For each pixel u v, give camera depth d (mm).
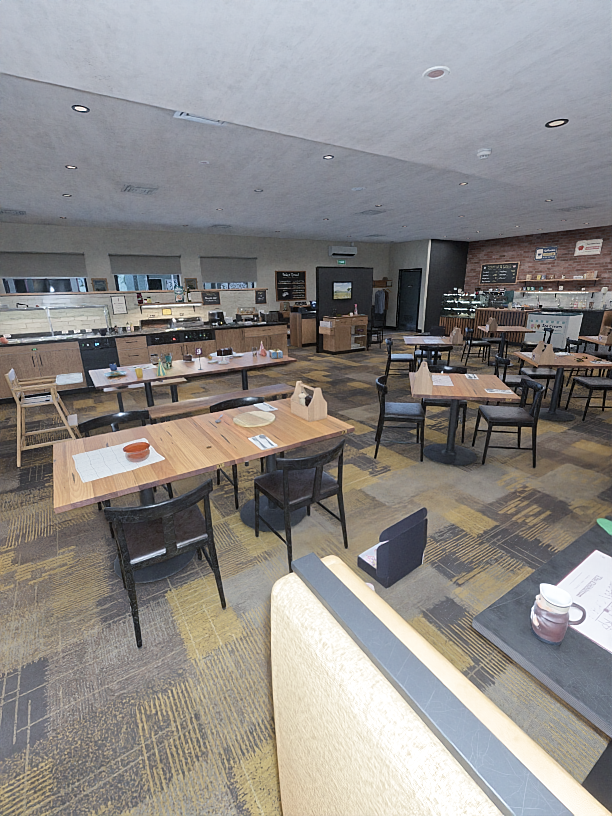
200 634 1871
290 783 736
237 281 10808
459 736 412
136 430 2512
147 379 3910
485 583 2155
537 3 1348
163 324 7164
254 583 2185
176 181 5055
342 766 517
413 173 4885
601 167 3330
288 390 4508
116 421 2855
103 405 5573
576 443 3982
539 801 360
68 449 2233
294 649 600
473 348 9801
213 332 7118
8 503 3052
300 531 2640
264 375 7259
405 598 2062
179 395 6018
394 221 8631
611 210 7750
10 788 1305
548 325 9286
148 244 9381
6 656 1776
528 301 11889
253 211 7180
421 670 483
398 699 462
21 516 2874
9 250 8001
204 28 1447
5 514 2903
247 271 10892
